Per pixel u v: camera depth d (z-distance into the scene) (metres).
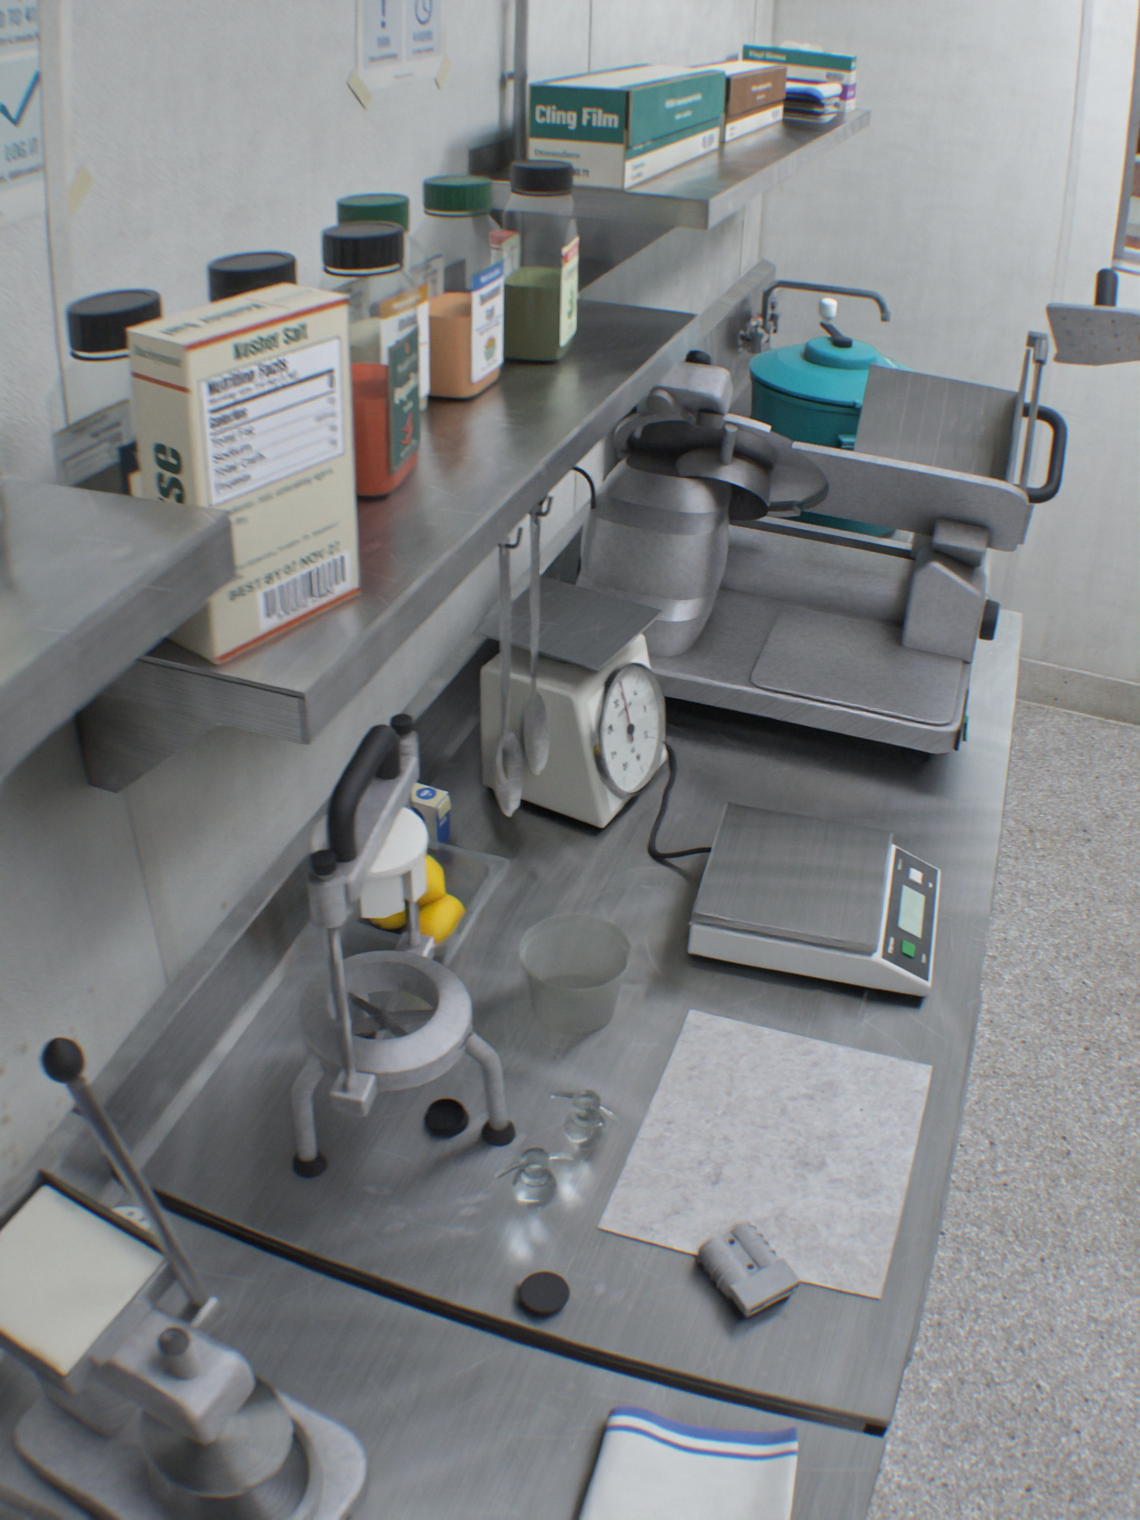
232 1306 1.021
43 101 0.787
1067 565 3.410
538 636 1.552
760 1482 0.878
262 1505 0.821
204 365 0.687
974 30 2.745
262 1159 1.165
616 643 1.544
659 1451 0.901
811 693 1.747
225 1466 0.758
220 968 1.256
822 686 1.763
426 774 1.685
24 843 0.986
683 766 1.732
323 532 0.815
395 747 1.045
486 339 1.187
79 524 0.624
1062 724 3.559
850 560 1.968
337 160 1.206
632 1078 1.274
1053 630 3.523
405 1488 0.884
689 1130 1.215
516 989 1.376
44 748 0.991
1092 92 2.721
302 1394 0.952
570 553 2.089
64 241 0.861
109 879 1.117
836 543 2.016
